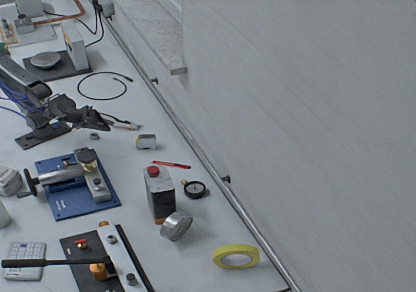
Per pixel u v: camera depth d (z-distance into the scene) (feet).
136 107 6.546
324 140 3.223
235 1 3.651
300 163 3.640
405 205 2.659
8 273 4.610
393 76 2.397
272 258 4.844
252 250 4.548
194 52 4.829
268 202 4.451
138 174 5.682
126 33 7.075
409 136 2.445
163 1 5.822
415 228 2.637
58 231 5.075
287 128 3.637
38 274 4.619
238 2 3.614
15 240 4.972
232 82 4.252
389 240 2.907
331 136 3.128
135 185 5.560
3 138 6.088
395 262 2.917
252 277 4.719
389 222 2.850
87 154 5.283
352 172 3.046
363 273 3.316
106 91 6.792
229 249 4.517
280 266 4.368
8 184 5.274
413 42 2.181
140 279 4.509
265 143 4.078
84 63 6.977
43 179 5.241
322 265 3.869
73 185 5.417
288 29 3.131
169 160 5.850
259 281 4.686
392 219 2.813
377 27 2.366
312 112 3.238
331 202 3.413
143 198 5.425
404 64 2.292
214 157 5.393
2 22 7.862
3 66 5.413
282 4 3.081
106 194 5.240
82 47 6.757
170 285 4.642
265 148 4.112
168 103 6.310
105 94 6.743
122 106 6.559
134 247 4.955
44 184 5.269
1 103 6.595
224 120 4.739
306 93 3.222
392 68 2.382
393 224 2.819
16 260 4.011
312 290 4.210
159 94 6.120
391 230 2.856
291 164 3.780
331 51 2.800
